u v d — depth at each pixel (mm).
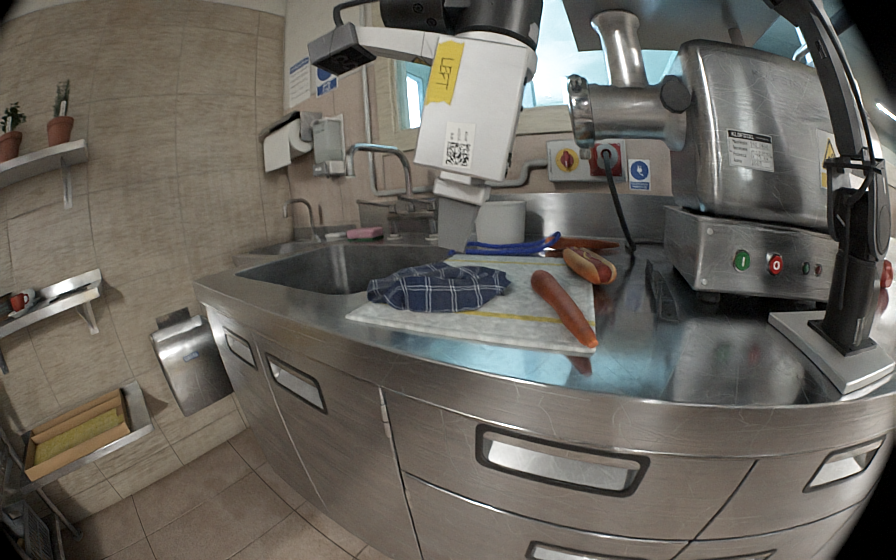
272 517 771
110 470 583
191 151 953
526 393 204
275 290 487
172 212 927
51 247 472
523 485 254
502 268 489
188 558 483
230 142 1103
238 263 1139
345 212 1237
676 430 144
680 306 274
